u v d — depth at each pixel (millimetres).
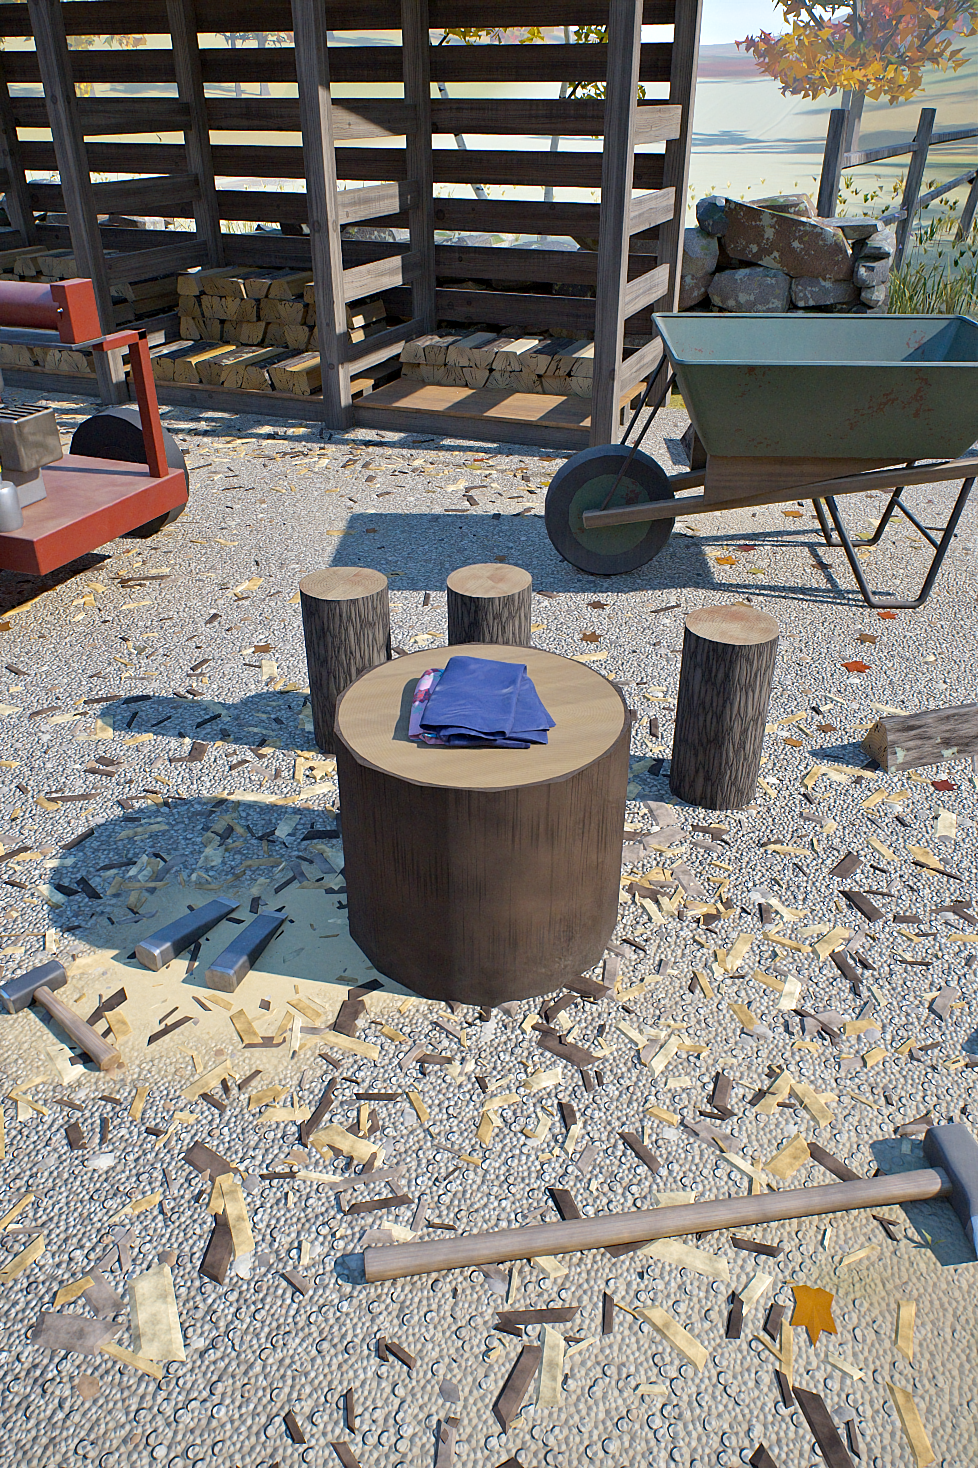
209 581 3220
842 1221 1400
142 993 1747
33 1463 1152
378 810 1599
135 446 3369
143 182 4947
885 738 2309
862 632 2920
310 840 2109
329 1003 1730
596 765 1584
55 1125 1528
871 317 3191
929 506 3807
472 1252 1331
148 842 2103
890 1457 1158
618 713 1701
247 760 2354
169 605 3070
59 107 4404
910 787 2271
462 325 5714
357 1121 1534
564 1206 1413
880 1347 1259
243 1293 1315
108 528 2934
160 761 2352
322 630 2222
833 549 3449
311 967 1798
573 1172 1463
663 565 3332
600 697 1746
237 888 1982
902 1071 1614
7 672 2716
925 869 2031
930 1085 1591
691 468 3245
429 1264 1322
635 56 3583
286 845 2091
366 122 4399
